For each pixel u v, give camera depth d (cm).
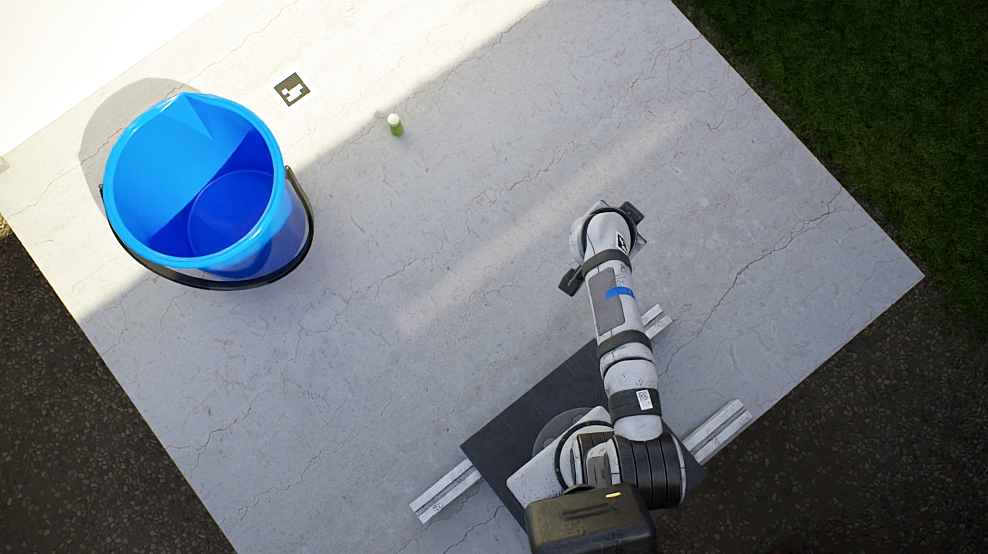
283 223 133.0
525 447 135.9
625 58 155.0
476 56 155.3
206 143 138.4
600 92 153.7
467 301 145.8
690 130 152.0
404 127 152.6
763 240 147.6
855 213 148.5
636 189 149.7
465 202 149.5
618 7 157.2
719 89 153.6
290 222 136.8
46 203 150.2
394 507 138.7
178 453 140.8
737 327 144.4
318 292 146.3
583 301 145.6
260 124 124.4
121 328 145.3
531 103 153.3
